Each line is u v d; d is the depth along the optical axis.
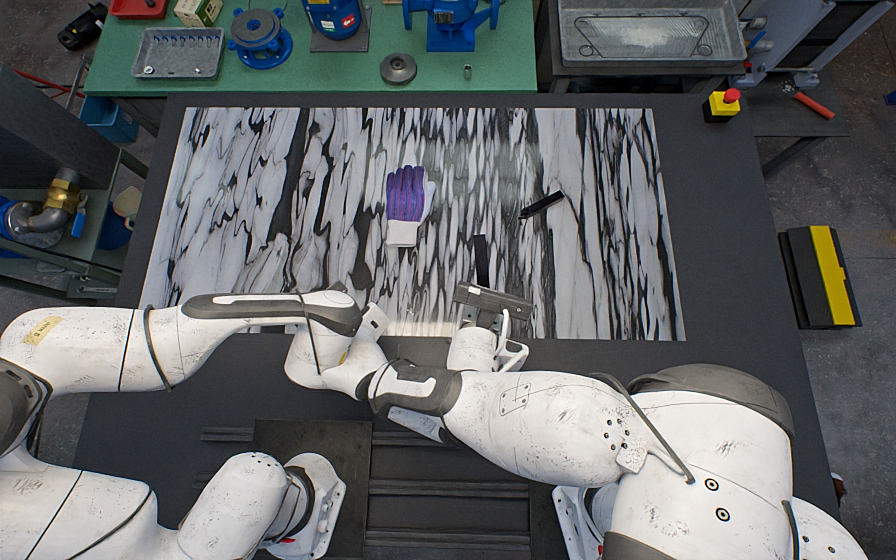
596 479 0.291
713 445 0.266
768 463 0.258
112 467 0.902
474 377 0.428
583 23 1.267
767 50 1.446
